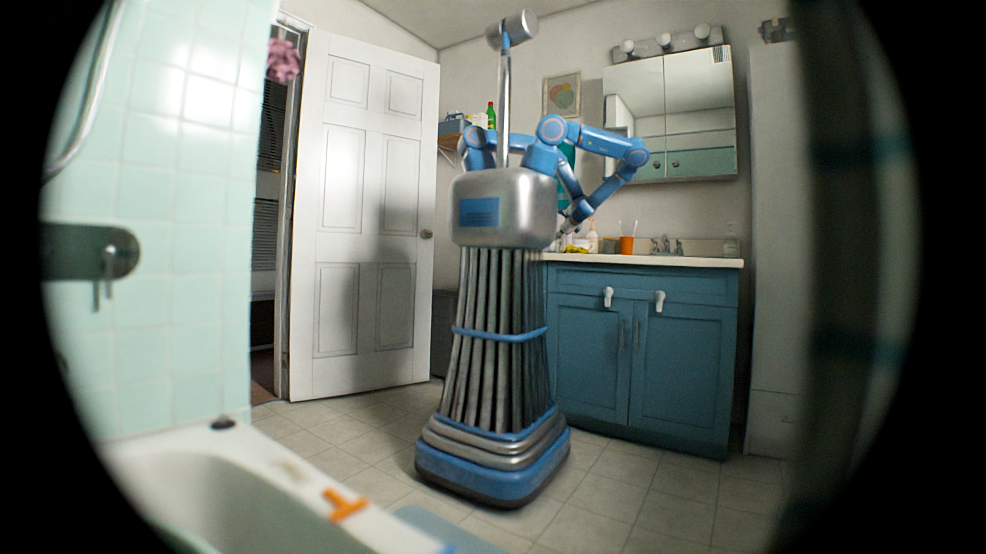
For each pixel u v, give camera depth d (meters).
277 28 1.999
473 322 1.373
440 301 2.490
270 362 2.594
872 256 0.264
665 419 1.522
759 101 1.498
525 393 1.298
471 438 1.257
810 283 0.283
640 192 2.119
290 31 2.018
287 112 2.083
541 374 1.414
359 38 2.367
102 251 0.616
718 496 1.207
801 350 1.377
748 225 1.817
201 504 0.645
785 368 1.405
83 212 0.610
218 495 0.649
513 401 1.262
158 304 0.727
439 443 1.298
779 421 1.398
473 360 1.340
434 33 2.748
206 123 0.804
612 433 1.707
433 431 1.355
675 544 0.989
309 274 1.996
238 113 0.863
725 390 1.400
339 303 2.085
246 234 0.887
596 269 1.710
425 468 1.302
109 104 0.639
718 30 1.885
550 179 1.387
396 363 2.262
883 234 0.253
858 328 0.272
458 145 1.624
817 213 0.293
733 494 1.208
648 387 1.569
